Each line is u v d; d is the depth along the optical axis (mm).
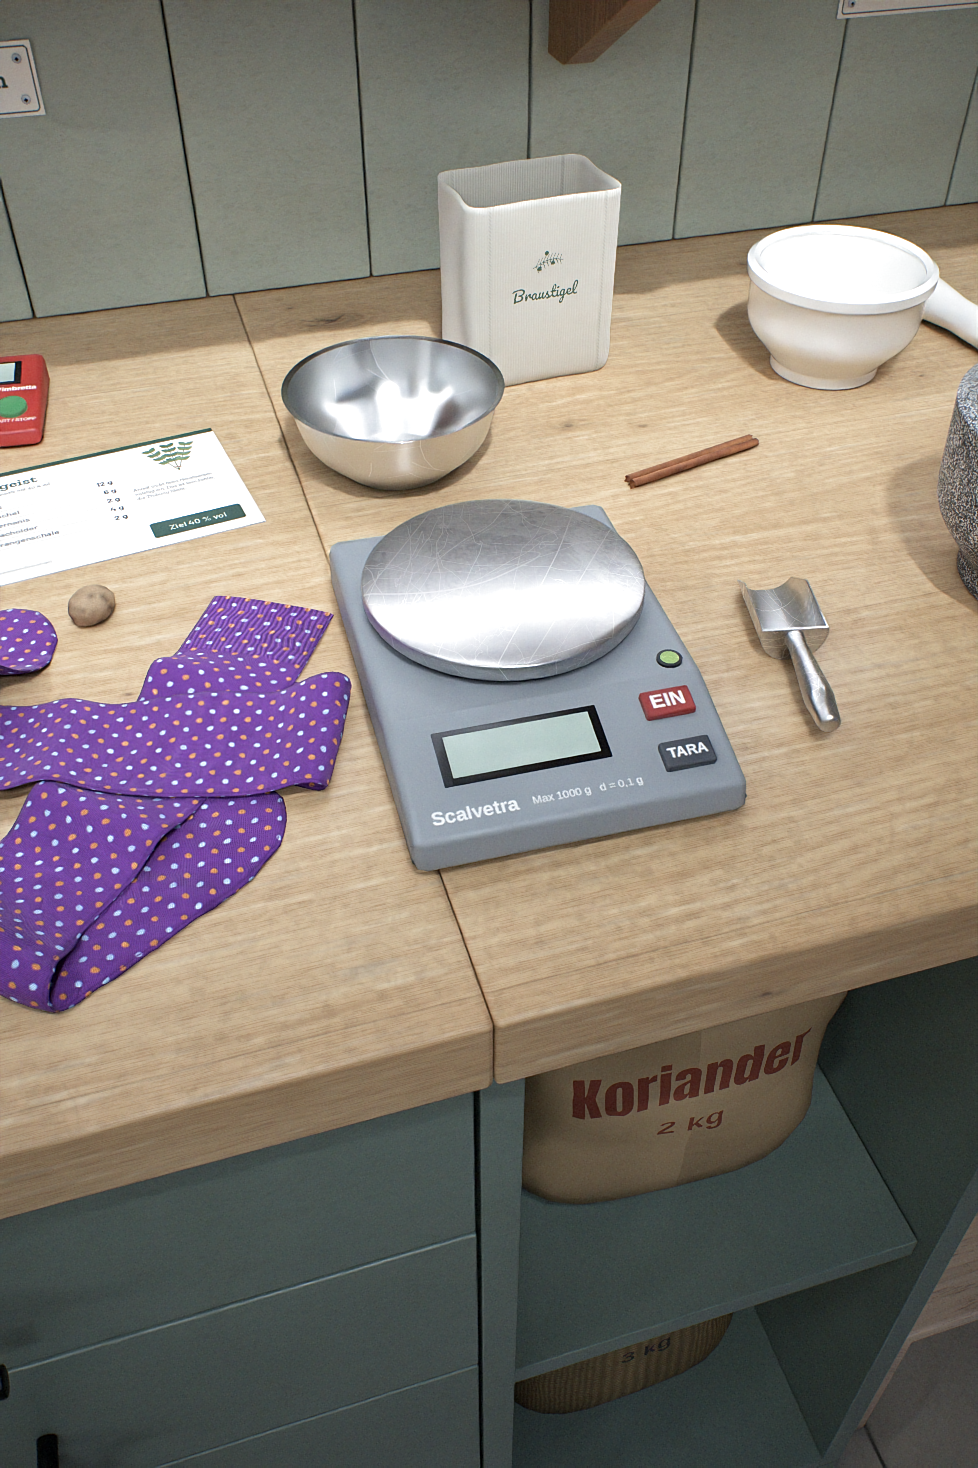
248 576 621
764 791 513
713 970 450
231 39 753
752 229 937
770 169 909
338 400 709
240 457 702
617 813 482
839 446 712
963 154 947
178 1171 469
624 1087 702
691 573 623
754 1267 783
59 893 467
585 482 684
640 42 824
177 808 498
